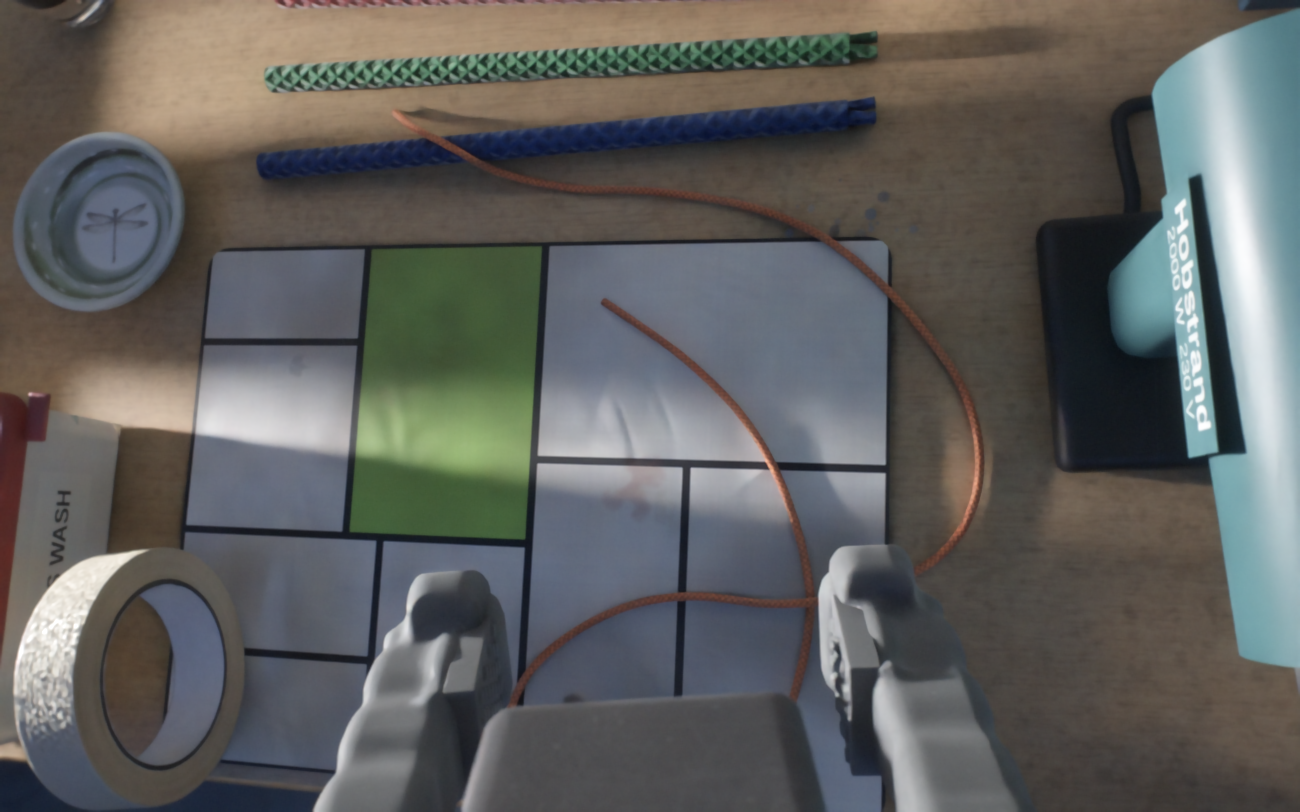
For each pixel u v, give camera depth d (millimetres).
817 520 444
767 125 464
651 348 470
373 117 519
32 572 463
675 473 460
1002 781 142
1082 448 411
